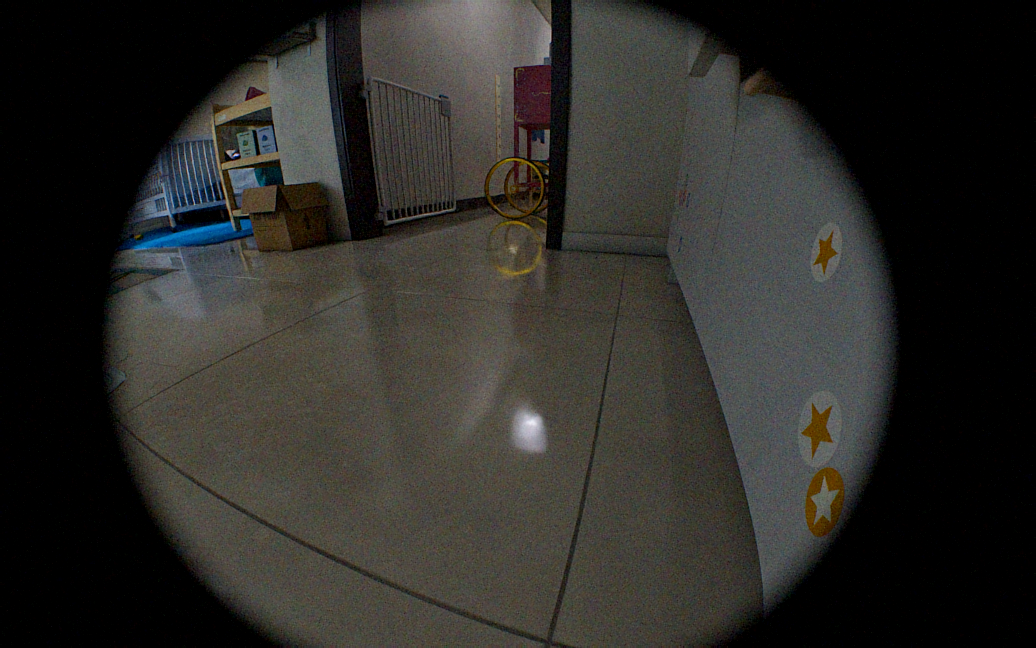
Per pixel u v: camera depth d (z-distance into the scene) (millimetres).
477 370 500
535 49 3842
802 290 170
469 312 715
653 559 242
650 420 393
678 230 693
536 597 220
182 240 2061
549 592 223
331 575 232
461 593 224
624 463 334
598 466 332
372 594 221
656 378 474
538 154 4660
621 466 331
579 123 1087
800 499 136
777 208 212
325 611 206
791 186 190
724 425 379
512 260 1149
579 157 1140
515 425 389
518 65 3433
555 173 1180
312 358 540
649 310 713
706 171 461
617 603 214
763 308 222
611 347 564
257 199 1323
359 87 1366
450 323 662
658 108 989
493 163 3284
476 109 2756
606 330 623
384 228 1965
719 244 359
